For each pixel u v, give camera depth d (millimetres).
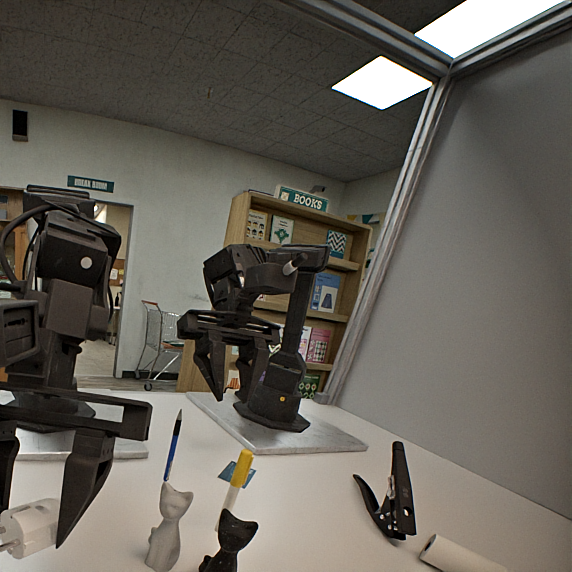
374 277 879
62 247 200
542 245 545
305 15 566
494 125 595
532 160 545
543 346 556
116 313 7023
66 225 210
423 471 660
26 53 1929
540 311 557
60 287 184
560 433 536
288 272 311
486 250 636
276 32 1549
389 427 890
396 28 580
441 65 628
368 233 1722
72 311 188
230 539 287
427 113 696
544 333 553
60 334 189
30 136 2696
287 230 1720
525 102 542
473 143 635
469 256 669
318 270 604
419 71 648
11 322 132
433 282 751
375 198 3046
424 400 790
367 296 906
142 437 190
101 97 2404
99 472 227
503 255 607
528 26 504
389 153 2567
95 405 785
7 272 219
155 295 3661
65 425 204
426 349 780
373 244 3181
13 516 208
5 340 125
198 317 399
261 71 1874
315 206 1715
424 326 781
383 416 908
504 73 566
